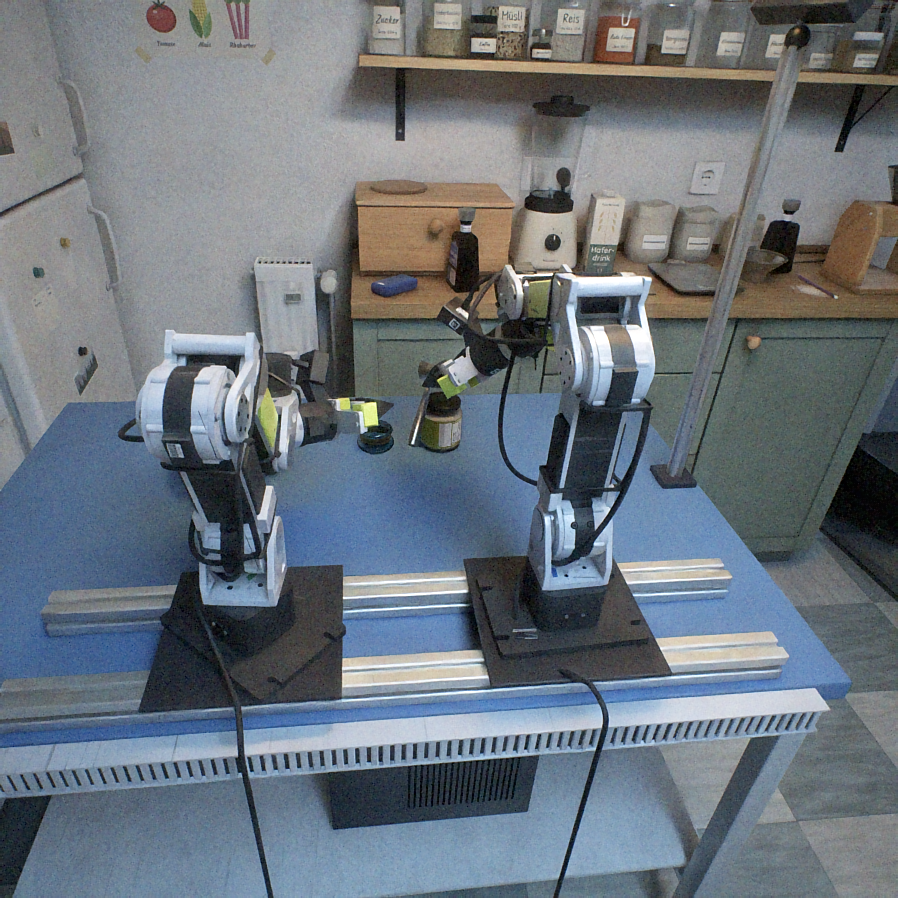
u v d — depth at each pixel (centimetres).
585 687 74.6
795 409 172.2
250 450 60.1
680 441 108.1
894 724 160.7
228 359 60.1
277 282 173.8
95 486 105.9
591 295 60.4
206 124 161.0
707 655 75.3
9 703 67.0
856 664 176.2
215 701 67.3
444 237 154.1
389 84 159.9
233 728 70.0
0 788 67.0
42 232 139.4
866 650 180.5
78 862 106.8
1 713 66.6
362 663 72.7
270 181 169.3
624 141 171.9
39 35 140.0
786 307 152.8
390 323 148.3
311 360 83.1
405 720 71.7
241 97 158.6
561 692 74.6
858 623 189.0
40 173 139.0
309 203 173.1
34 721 68.0
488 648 74.4
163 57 152.8
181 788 117.8
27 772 65.4
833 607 194.2
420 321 148.7
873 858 133.6
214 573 70.1
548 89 163.6
